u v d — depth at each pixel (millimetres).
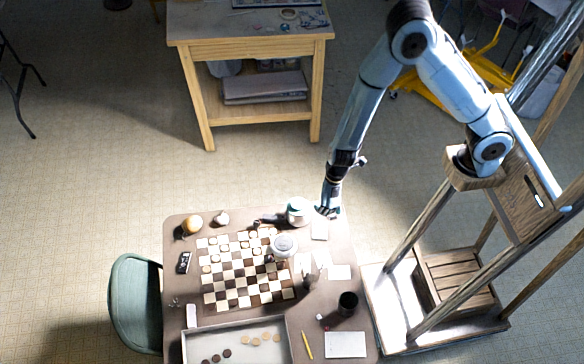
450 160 1188
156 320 1494
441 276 1969
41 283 2177
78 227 2342
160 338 1466
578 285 2386
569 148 2885
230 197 2500
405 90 2962
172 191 2494
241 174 2584
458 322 2041
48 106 2744
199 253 1491
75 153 2579
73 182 2479
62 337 2056
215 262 1479
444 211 2558
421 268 1860
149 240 2334
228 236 1530
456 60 862
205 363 1307
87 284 2191
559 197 1006
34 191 2433
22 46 3003
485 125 1004
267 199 2511
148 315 1464
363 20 3393
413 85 2879
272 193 2533
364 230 2456
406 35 783
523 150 1105
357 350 1365
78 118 2711
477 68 2489
